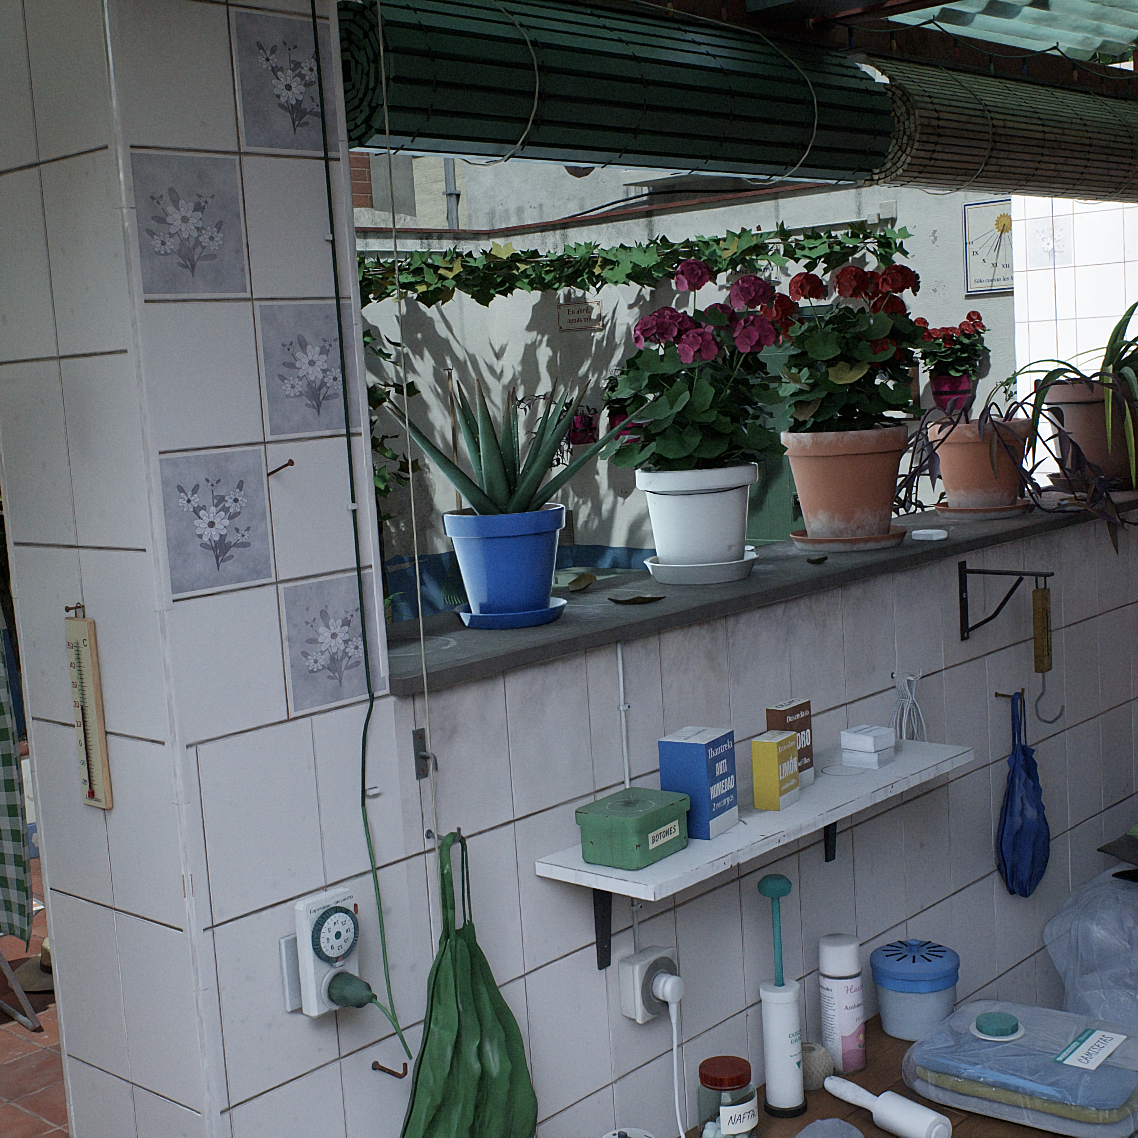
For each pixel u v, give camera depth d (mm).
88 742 1792
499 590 2202
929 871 2847
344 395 1841
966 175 2938
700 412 2393
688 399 2374
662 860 2070
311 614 1826
